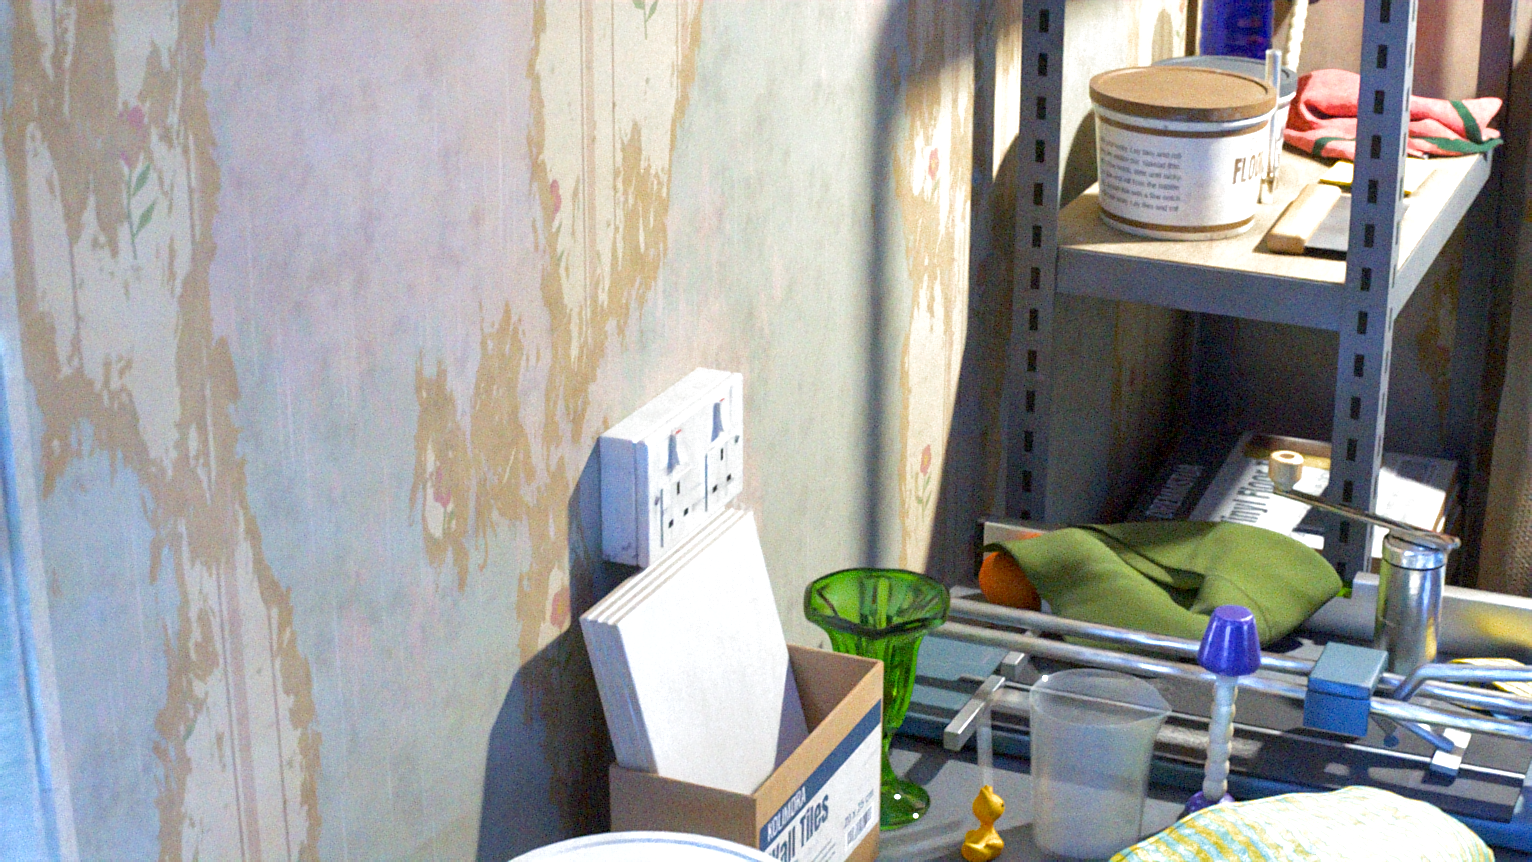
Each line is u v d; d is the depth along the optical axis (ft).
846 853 5.775
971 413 7.711
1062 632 6.604
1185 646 6.474
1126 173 7.533
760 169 5.991
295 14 4.147
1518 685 6.707
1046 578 6.926
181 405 4.024
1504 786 6.104
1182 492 9.186
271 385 4.254
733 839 5.269
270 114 4.128
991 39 7.380
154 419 3.962
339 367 4.442
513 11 4.811
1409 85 6.975
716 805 5.258
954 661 6.808
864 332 6.778
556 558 5.322
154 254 3.897
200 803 4.231
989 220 7.600
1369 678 6.168
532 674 5.298
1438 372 9.672
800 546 6.583
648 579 5.454
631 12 5.261
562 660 5.418
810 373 6.469
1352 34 9.384
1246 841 5.737
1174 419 10.097
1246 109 7.393
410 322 4.641
